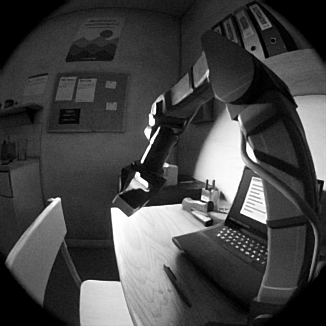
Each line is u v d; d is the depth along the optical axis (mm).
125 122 1258
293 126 85
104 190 1262
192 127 1185
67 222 1158
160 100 331
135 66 1211
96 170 1220
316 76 181
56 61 918
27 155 949
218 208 690
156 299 202
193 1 897
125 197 357
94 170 1214
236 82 114
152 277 267
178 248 386
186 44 1203
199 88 213
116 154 1266
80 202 1193
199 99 245
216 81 140
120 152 1275
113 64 1138
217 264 288
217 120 892
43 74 892
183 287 237
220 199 823
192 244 382
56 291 539
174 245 401
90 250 1206
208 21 807
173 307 181
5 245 461
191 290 227
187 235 431
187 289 230
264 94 99
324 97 238
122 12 1021
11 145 747
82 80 1049
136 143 1314
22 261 114
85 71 1043
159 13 1167
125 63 1174
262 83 99
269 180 93
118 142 1259
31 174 847
